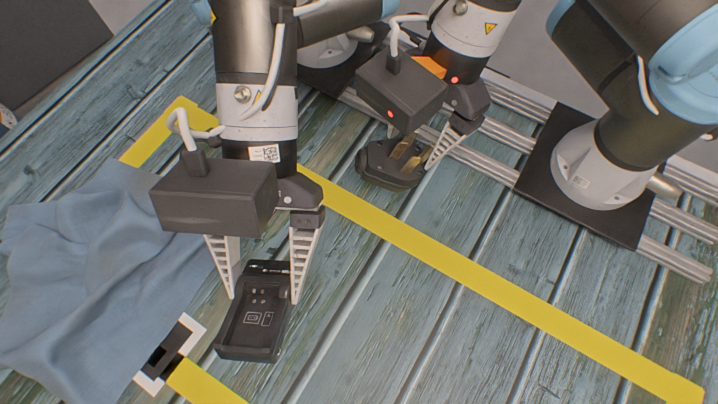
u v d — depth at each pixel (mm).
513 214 574
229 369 491
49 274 515
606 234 535
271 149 300
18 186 583
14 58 1554
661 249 536
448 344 505
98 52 681
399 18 330
